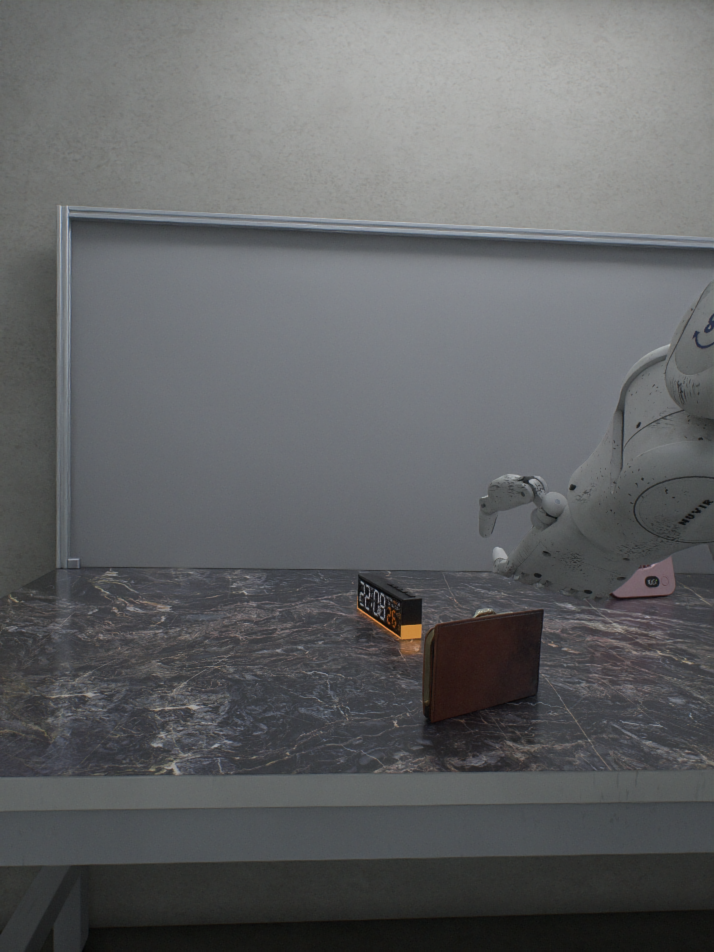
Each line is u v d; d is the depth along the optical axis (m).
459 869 1.438
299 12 1.316
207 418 1.304
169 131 1.310
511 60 1.352
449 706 0.642
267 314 1.302
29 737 0.582
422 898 1.436
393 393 1.327
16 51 1.281
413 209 1.354
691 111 1.386
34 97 1.288
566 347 1.347
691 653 0.863
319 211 1.340
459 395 1.337
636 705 0.688
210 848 0.541
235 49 1.311
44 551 1.336
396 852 0.552
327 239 1.302
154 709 0.647
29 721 0.614
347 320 1.313
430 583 1.236
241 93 1.316
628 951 1.358
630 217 1.388
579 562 0.493
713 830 0.571
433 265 1.319
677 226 1.397
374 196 1.347
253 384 1.307
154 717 0.629
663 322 1.358
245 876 1.404
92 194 1.306
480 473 1.349
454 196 1.359
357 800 0.537
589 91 1.367
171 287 1.286
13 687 0.693
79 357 1.281
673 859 1.474
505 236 1.306
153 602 1.049
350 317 1.313
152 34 1.298
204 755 0.558
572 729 0.627
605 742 0.601
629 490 0.373
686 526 0.381
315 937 1.374
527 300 1.336
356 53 1.329
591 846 0.564
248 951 1.333
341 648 0.847
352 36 1.326
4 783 0.516
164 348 1.291
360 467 1.331
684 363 0.345
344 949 1.344
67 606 1.012
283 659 0.800
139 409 1.294
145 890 1.389
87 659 0.782
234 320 1.298
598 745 0.595
